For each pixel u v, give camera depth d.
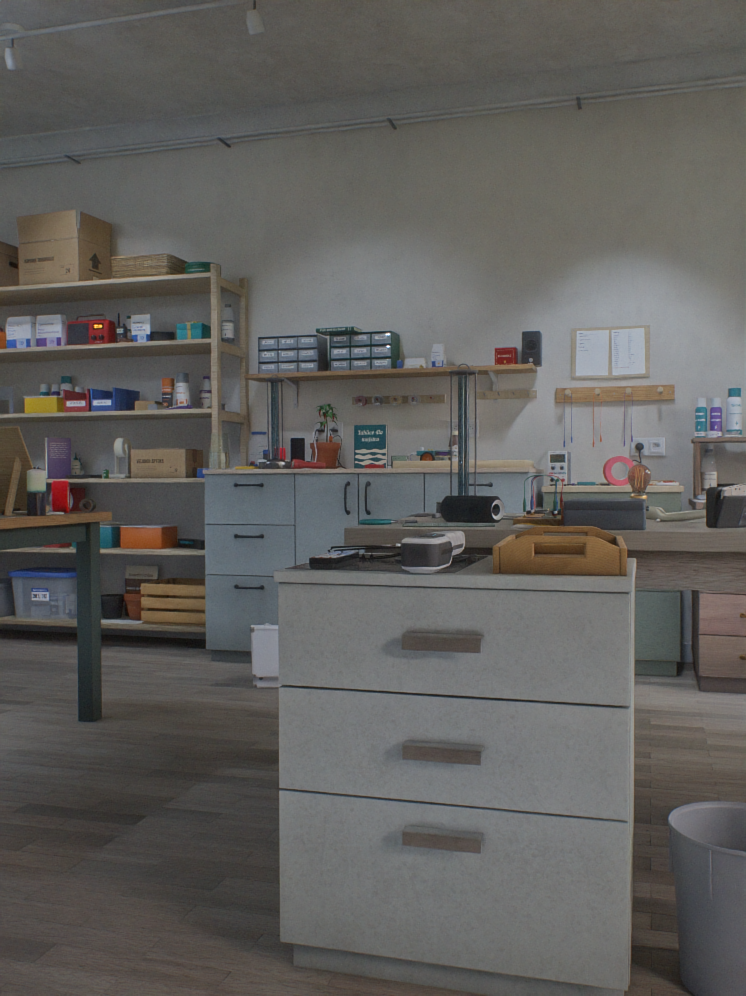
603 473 4.140
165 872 2.045
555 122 4.468
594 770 1.456
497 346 4.572
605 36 4.038
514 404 4.556
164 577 5.098
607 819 1.461
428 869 1.534
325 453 4.587
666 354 4.356
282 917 1.608
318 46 4.124
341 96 4.659
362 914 1.567
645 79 4.324
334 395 4.809
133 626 4.738
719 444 4.302
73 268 4.809
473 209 4.587
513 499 3.978
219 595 4.367
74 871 2.052
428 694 1.540
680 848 1.557
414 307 4.681
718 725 3.246
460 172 4.600
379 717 1.550
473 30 3.981
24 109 4.813
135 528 4.823
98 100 4.702
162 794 2.553
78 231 5.129
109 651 4.683
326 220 4.796
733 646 3.672
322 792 1.592
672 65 4.256
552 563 1.497
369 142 4.723
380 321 4.731
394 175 4.692
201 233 4.991
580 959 1.469
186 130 4.963
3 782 2.657
